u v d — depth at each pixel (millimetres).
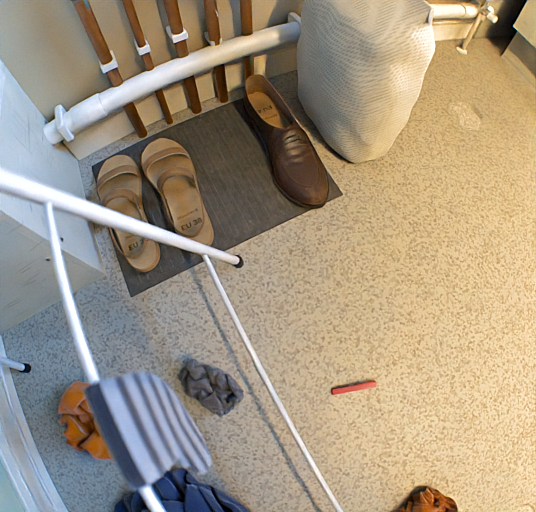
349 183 575
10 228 286
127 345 480
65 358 468
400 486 406
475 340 482
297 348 483
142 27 420
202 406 453
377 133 474
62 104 464
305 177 525
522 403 439
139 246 507
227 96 626
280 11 512
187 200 536
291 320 497
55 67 392
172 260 522
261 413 451
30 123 392
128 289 505
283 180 537
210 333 489
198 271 521
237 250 532
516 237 546
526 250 537
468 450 419
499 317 494
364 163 591
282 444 435
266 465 424
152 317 495
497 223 555
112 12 365
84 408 399
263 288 513
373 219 553
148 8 392
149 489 127
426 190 575
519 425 426
